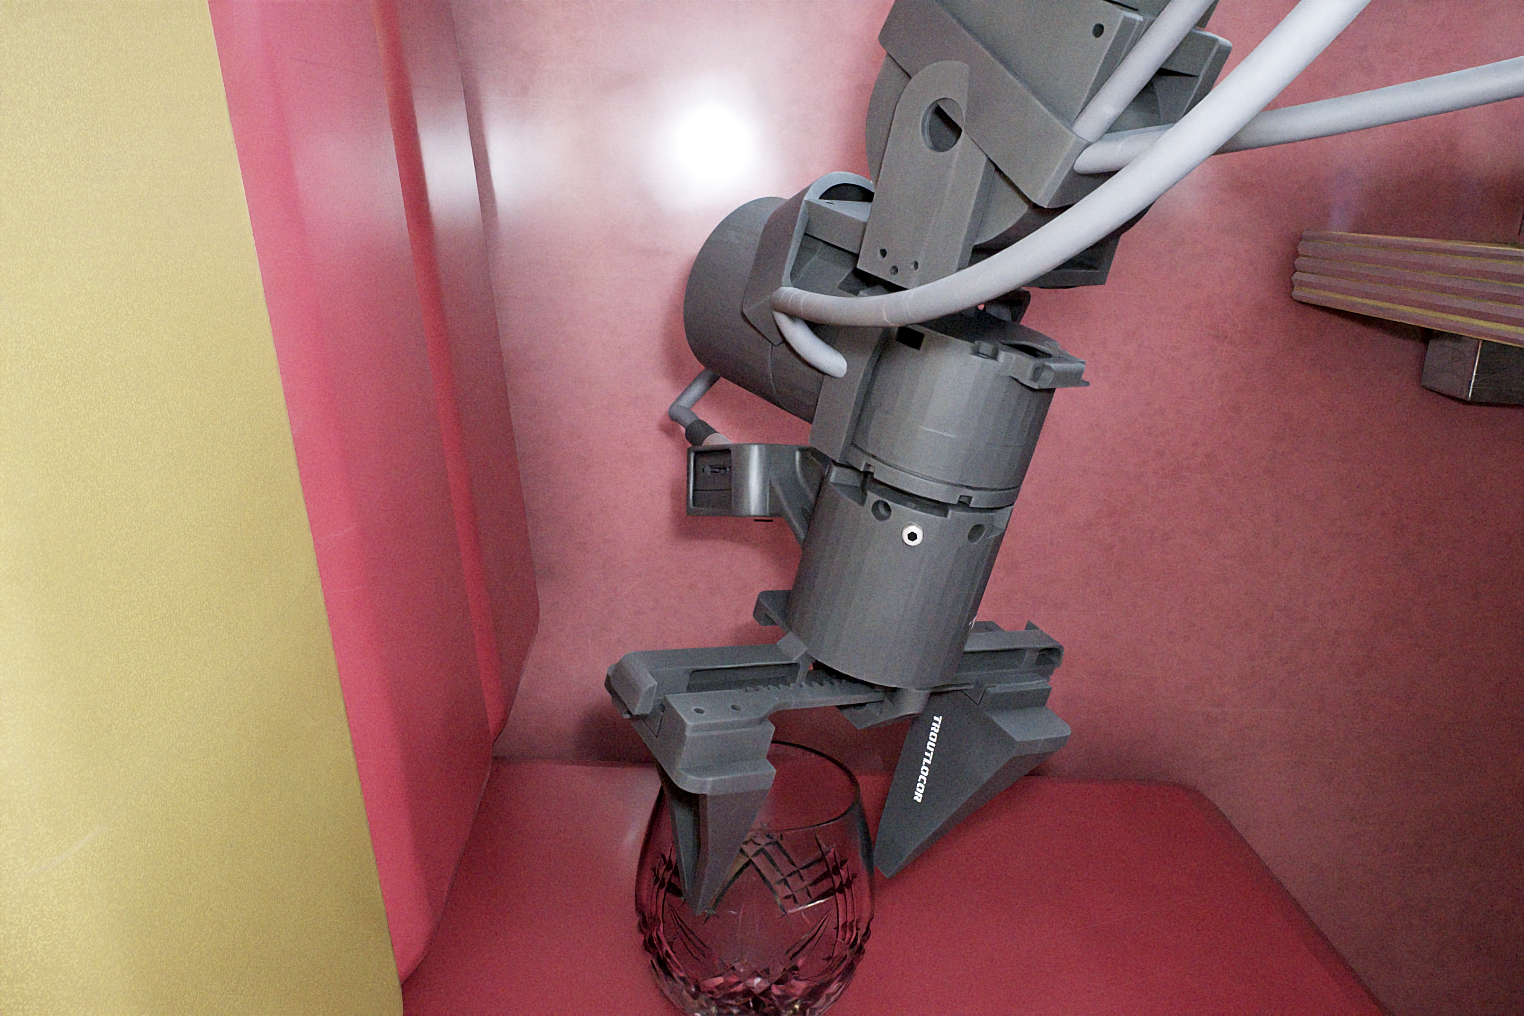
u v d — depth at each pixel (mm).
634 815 585
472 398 501
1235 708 683
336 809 288
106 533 194
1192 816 620
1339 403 639
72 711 179
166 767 206
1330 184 609
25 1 186
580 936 490
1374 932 726
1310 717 687
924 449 338
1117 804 628
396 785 344
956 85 301
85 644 184
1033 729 411
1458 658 682
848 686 377
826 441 356
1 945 171
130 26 221
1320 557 661
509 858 542
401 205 413
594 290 604
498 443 550
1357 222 615
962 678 415
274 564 264
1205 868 572
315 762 277
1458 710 690
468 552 481
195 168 243
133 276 212
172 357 224
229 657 236
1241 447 643
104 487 195
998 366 329
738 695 356
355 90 369
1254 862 584
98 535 191
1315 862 711
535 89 578
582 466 627
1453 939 731
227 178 260
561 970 469
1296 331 628
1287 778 696
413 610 375
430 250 456
